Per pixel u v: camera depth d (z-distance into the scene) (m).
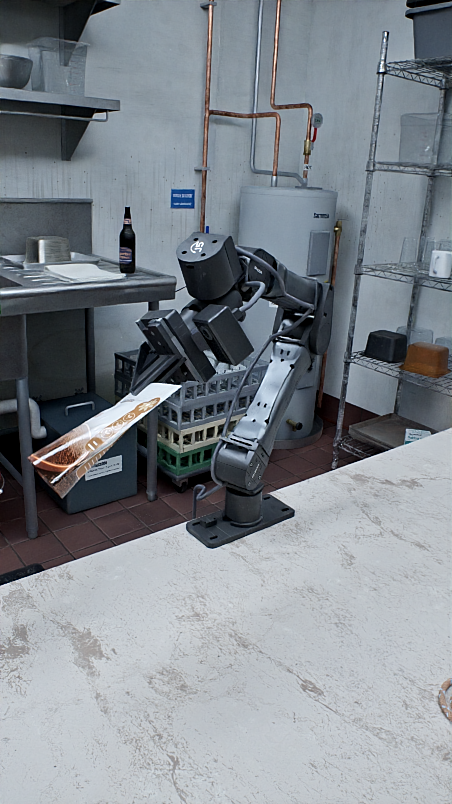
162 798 0.556
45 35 2.268
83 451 0.617
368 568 0.919
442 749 0.619
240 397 2.575
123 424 0.625
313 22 2.997
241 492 0.995
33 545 2.149
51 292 1.881
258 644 0.756
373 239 2.957
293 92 3.079
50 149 2.418
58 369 2.742
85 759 0.590
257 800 0.559
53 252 2.301
